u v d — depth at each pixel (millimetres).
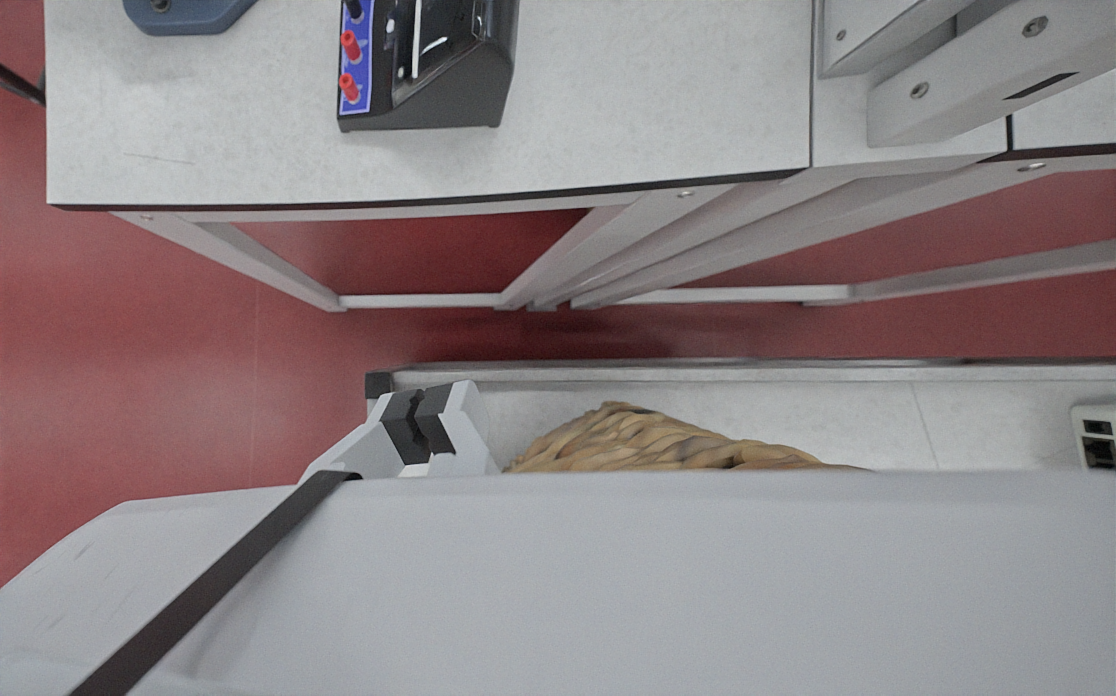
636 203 394
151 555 106
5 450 1386
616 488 67
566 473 74
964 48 276
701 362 672
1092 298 1079
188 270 1358
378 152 369
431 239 1267
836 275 1137
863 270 1131
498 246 1240
